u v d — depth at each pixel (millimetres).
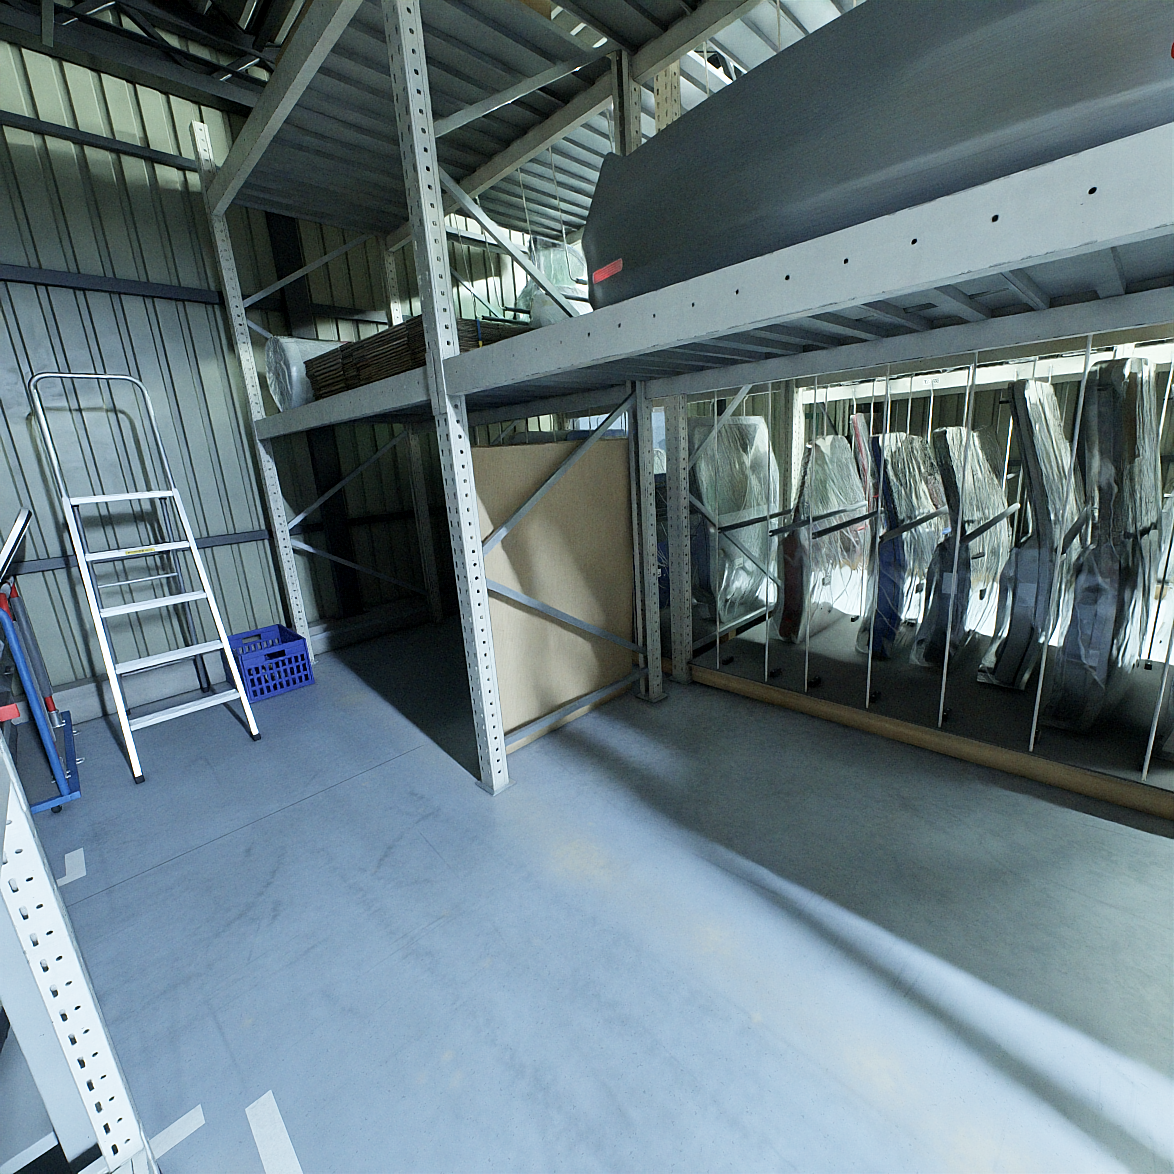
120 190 3047
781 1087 1119
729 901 1580
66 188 2889
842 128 972
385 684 3325
